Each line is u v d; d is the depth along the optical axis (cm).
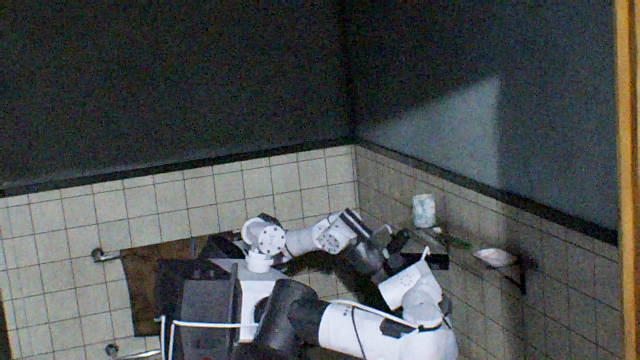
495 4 226.4
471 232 257.3
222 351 194.0
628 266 95.8
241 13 321.8
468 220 258.0
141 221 322.8
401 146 299.6
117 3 308.4
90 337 324.4
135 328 319.9
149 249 316.4
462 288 268.8
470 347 269.7
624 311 97.7
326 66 334.8
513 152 229.0
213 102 324.2
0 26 298.4
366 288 323.3
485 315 256.8
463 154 256.4
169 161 323.0
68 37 305.4
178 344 192.8
